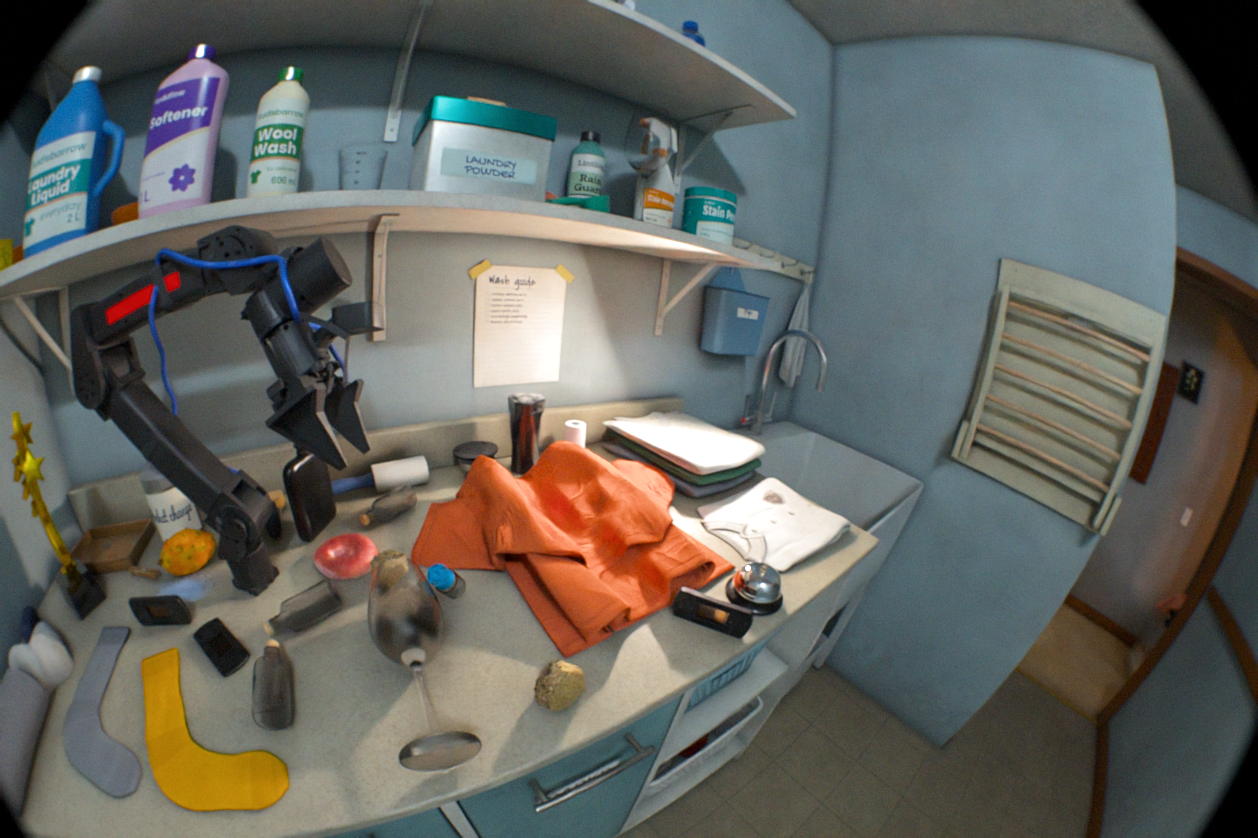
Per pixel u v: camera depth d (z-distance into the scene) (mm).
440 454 760
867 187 1006
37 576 175
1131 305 414
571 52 476
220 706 236
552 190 690
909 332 1035
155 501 360
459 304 694
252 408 535
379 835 258
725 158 865
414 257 609
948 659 1000
